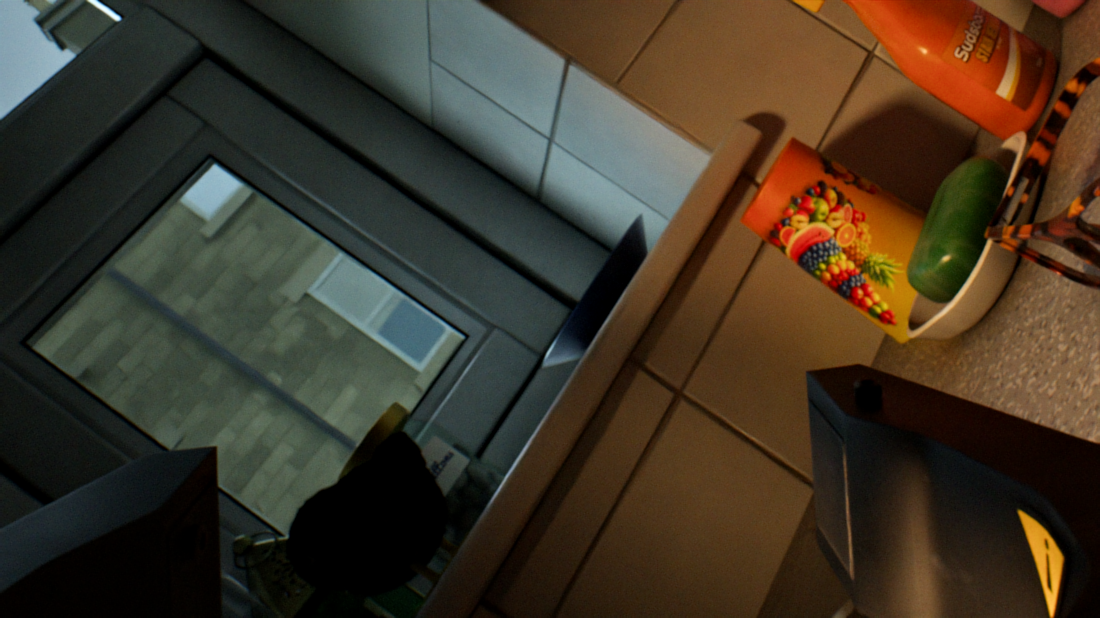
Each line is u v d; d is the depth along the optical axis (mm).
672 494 579
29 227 847
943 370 506
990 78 613
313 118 944
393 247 915
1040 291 445
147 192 893
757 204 603
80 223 859
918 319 537
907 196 720
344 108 955
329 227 922
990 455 111
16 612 95
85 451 776
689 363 620
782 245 610
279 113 952
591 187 860
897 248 591
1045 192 520
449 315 911
